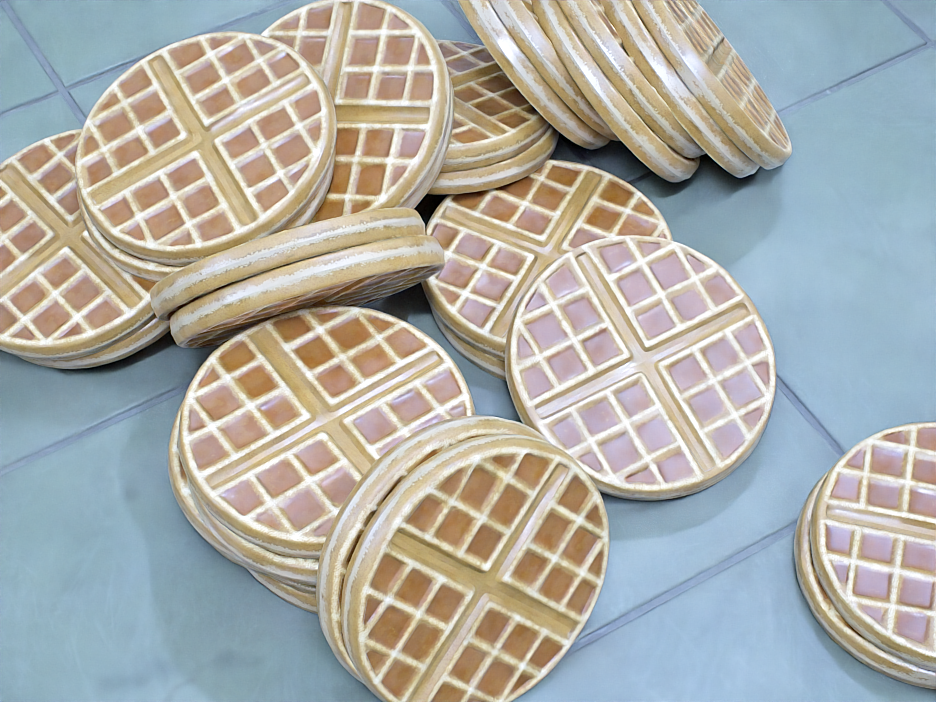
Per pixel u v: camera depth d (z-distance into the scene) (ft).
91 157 4.188
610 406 4.030
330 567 3.522
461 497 3.542
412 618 3.572
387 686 3.599
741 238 4.549
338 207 4.181
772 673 3.854
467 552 3.594
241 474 3.710
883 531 3.903
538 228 4.409
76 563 3.999
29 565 3.995
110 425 4.214
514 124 4.428
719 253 4.520
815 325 4.392
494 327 4.234
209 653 3.874
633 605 3.946
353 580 3.492
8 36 4.952
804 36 4.969
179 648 3.880
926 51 4.936
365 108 4.230
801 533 3.976
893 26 4.993
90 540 4.033
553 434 3.987
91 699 3.810
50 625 3.910
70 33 4.959
